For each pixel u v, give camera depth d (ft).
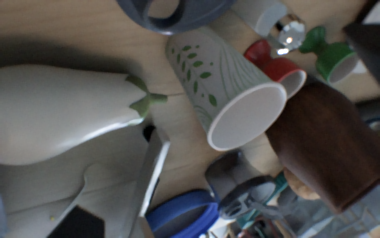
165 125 1.503
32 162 0.895
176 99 1.411
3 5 0.834
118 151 1.474
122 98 1.036
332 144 1.517
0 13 0.844
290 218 16.059
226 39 1.298
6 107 0.790
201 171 1.992
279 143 1.678
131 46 1.108
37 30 0.920
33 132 0.821
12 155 0.835
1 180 1.259
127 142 1.459
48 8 0.892
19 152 0.833
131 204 1.716
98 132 1.015
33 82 0.838
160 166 1.459
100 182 1.576
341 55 1.406
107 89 1.001
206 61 1.034
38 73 0.865
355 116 1.593
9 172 1.250
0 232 1.348
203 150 1.826
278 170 2.606
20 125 0.800
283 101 1.064
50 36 0.950
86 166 1.442
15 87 0.811
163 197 1.997
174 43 1.137
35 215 1.517
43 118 0.830
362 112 2.298
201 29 1.128
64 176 1.419
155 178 1.512
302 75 1.350
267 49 1.406
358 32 0.195
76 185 1.504
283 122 1.646
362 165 1.458
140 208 1.652
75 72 0.967
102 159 1.460
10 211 1.413
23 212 1.460
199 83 1.024
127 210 1.898
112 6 0.975
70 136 0.908
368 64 0.193
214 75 0.998
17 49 0.931
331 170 1.507
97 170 1.499
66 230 0.297
